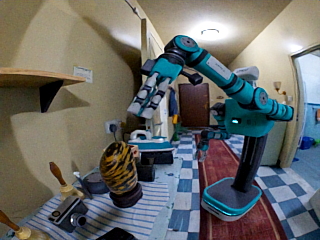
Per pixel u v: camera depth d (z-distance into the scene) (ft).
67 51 1.289
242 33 5.275
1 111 0.625
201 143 2.752
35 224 0.370
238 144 8.944
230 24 4.488
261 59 5.969
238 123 2.314
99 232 0.534
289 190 2.926
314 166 3.711
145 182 1.294
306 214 1.297
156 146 2.297
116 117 2.768
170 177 1.394
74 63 1.479
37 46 0.805
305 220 1.079
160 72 0.763
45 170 1.082
